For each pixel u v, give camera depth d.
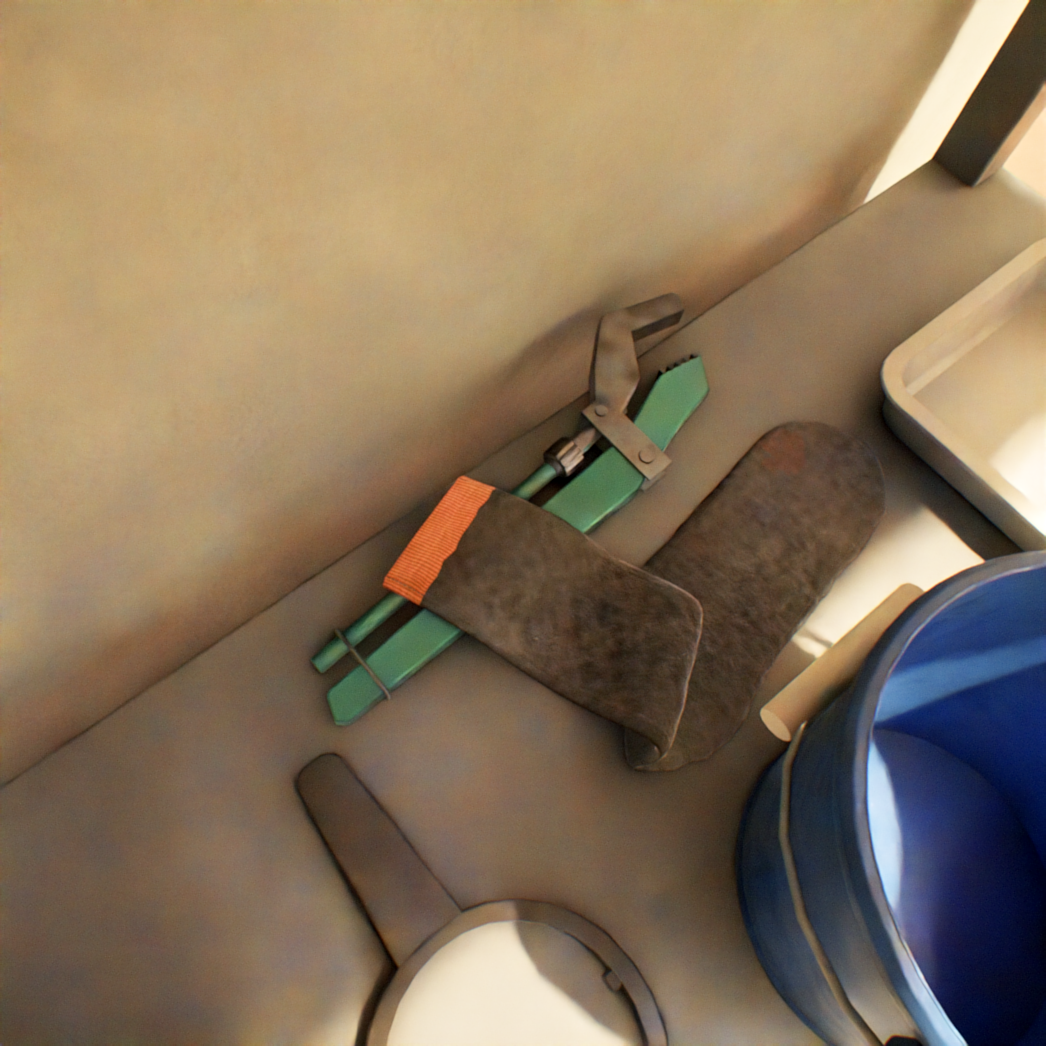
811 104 0.610
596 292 0.608
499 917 0.448
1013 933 0.464
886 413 0.592
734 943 0.458
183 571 0.519
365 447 0.553
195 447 0.438
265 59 0.305
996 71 0.641
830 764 0.338
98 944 0.444
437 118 0.380
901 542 0.564
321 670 0.498
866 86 0.647
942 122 0.811
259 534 0.547
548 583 0.521
